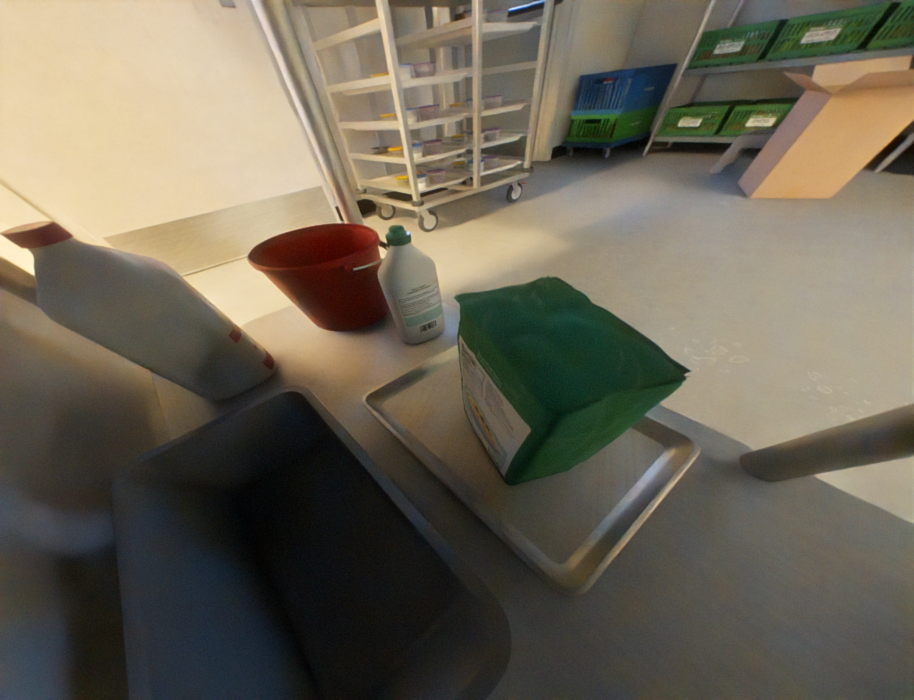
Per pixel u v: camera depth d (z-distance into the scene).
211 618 0.208
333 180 0.515
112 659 0.211
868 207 1.249
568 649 0.231
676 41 2.048
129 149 1.024
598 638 0.234
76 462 0.313
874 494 0.471
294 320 0.619
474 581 0.177
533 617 0.247
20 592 0.200
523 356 0.153
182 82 0.996
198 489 0.303
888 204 1.253
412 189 1.249
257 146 1.220
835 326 0.753
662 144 2.459
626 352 0.150
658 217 1.376
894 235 1.060
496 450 0.271
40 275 0.288
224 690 0.179
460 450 0.348
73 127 0.927
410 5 1.169
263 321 0.628
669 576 0.258
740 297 0.877
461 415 0.384
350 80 1.365
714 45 1.763
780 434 0.558
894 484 0.479
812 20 1.468
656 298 0.911
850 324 0.753
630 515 0.270
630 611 0.244
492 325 0.173
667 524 0.287
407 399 0.413
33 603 0.201
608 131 2.338
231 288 1.235
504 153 2.297
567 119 2.328
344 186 0.527
